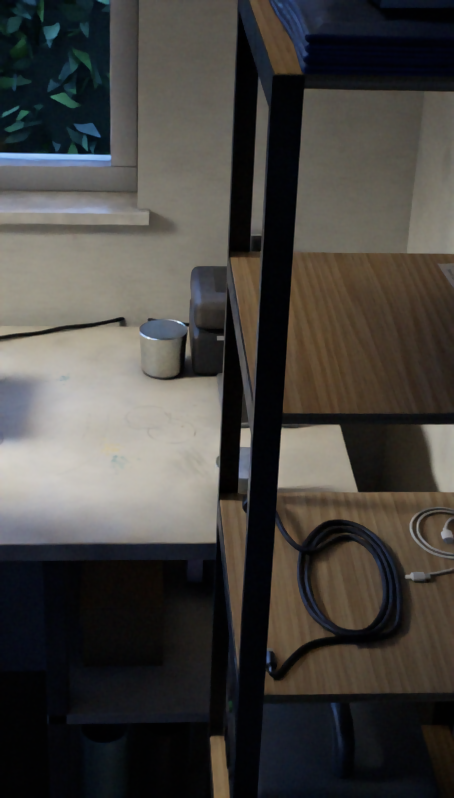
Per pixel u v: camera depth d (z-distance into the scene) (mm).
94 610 1904
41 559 1698
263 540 1232
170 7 2021
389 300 1390
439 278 1446
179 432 1943
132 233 2190
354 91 2102
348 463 1886
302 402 1189
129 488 1807
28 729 2458
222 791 1721
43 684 2566
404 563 1527
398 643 1401
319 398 1197
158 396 2036
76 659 1965
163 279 2233
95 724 2018
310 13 1074
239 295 1386
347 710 1467
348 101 2109
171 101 2090
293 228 1087
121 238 2193
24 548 1688
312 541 1558
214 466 1865
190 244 2206
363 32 1020
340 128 2129
